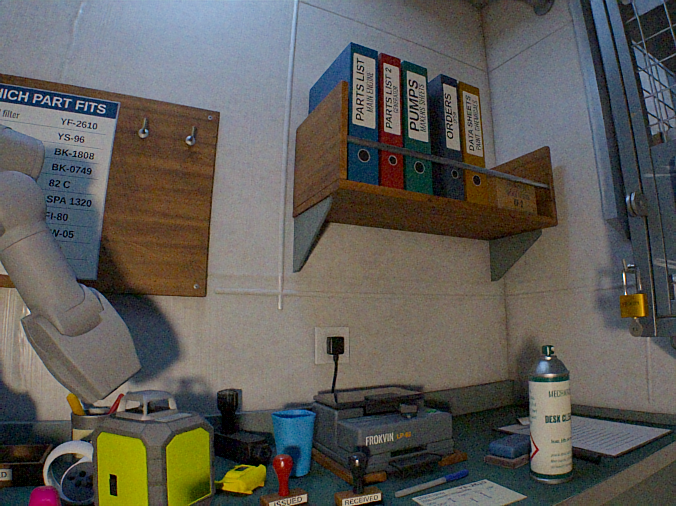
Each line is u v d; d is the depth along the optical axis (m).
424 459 0.664
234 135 0.918
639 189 0.634
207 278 0.839
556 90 1.189
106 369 0.430
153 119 0.809
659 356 0.884
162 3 0.863
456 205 0.901
